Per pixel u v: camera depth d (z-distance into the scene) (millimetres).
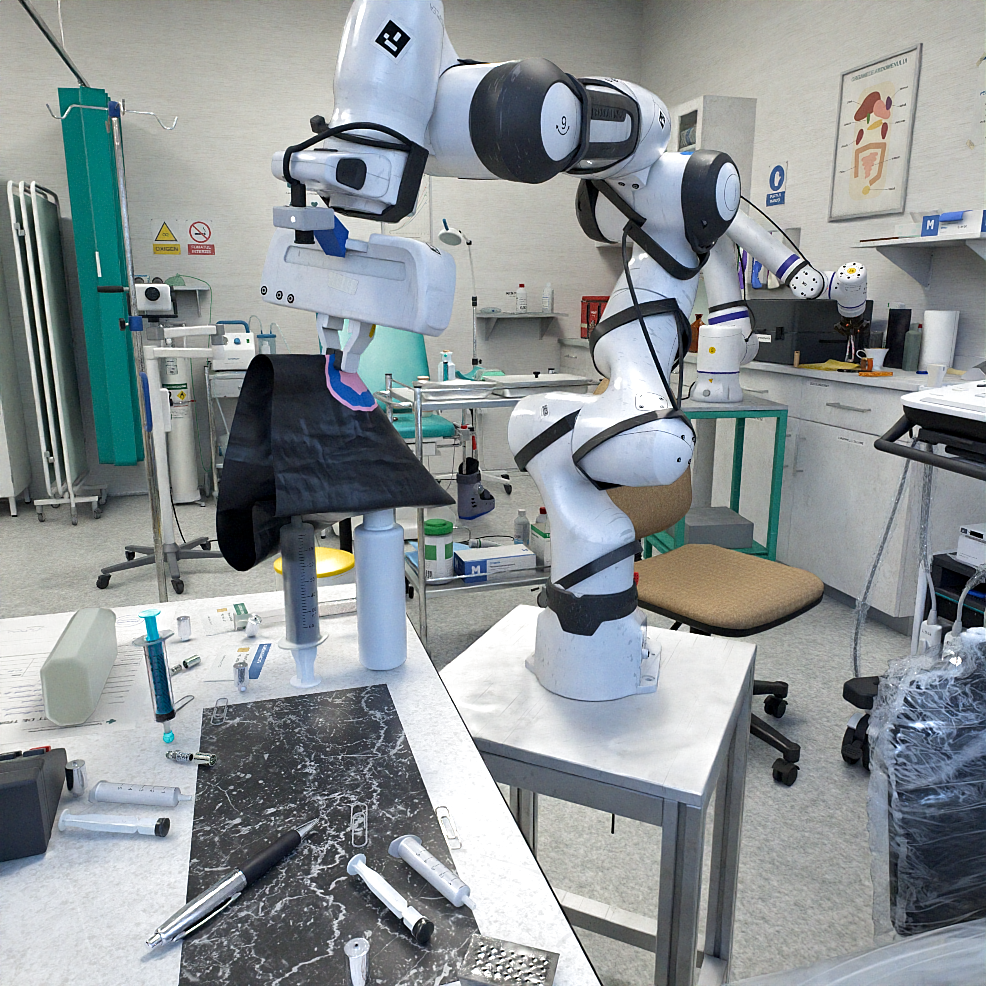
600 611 1033
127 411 4268
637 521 2232
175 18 4478
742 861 1744
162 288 2837
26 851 543
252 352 4668
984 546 1809
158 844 562
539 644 1113
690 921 892
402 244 664
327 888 519
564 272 5438
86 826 572
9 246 4492
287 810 598
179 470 4670
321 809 599
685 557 2259
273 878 528
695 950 928
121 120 4512
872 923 1571
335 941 476
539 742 954
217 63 4585
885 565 2867
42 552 3859
